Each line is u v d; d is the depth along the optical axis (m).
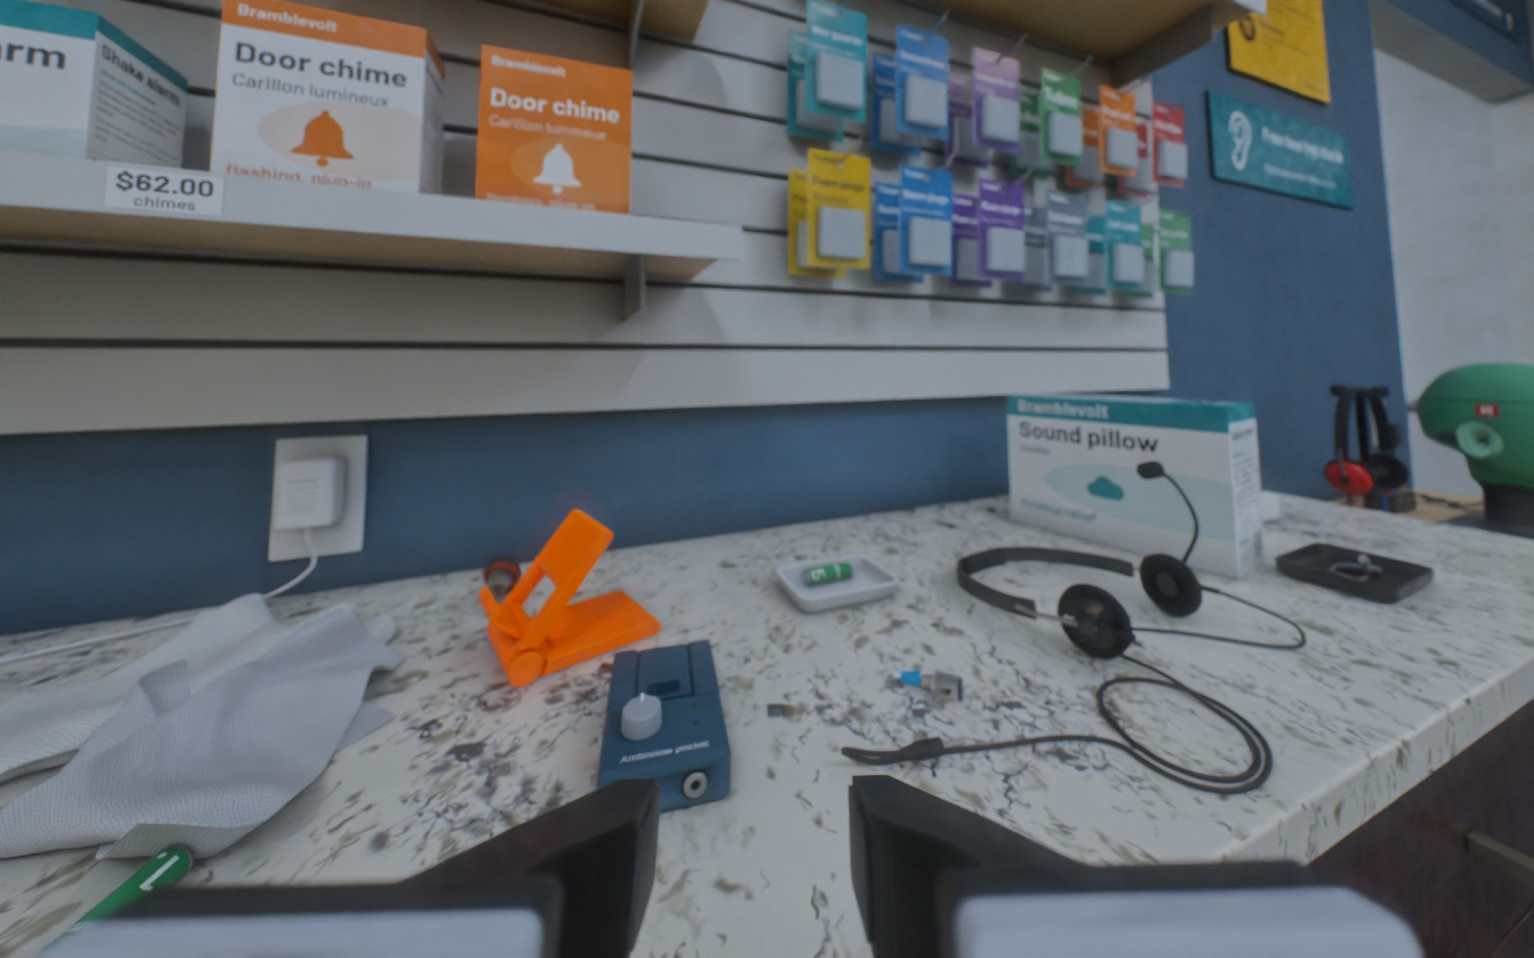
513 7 0.582
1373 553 0.523
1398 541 0.601
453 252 0.475
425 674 0.354
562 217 0.387
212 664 0.324
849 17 0.637
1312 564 0.528
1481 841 0.336
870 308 0.726
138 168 0.299
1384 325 1.387
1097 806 0.246
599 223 0.397
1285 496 0.802
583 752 0.282
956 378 0.777
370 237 0.417
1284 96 1.264
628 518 0.604
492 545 0.549
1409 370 2.324
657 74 0.629
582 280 0.591
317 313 0.486
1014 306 0.833
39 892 0.209
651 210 0.615
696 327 0.627
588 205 0.472
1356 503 1.182
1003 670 0.355
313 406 0.480
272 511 0.478
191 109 0.461
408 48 0.426
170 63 0.458
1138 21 0.849
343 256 0.489
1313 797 0.252
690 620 0.427
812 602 0.431
